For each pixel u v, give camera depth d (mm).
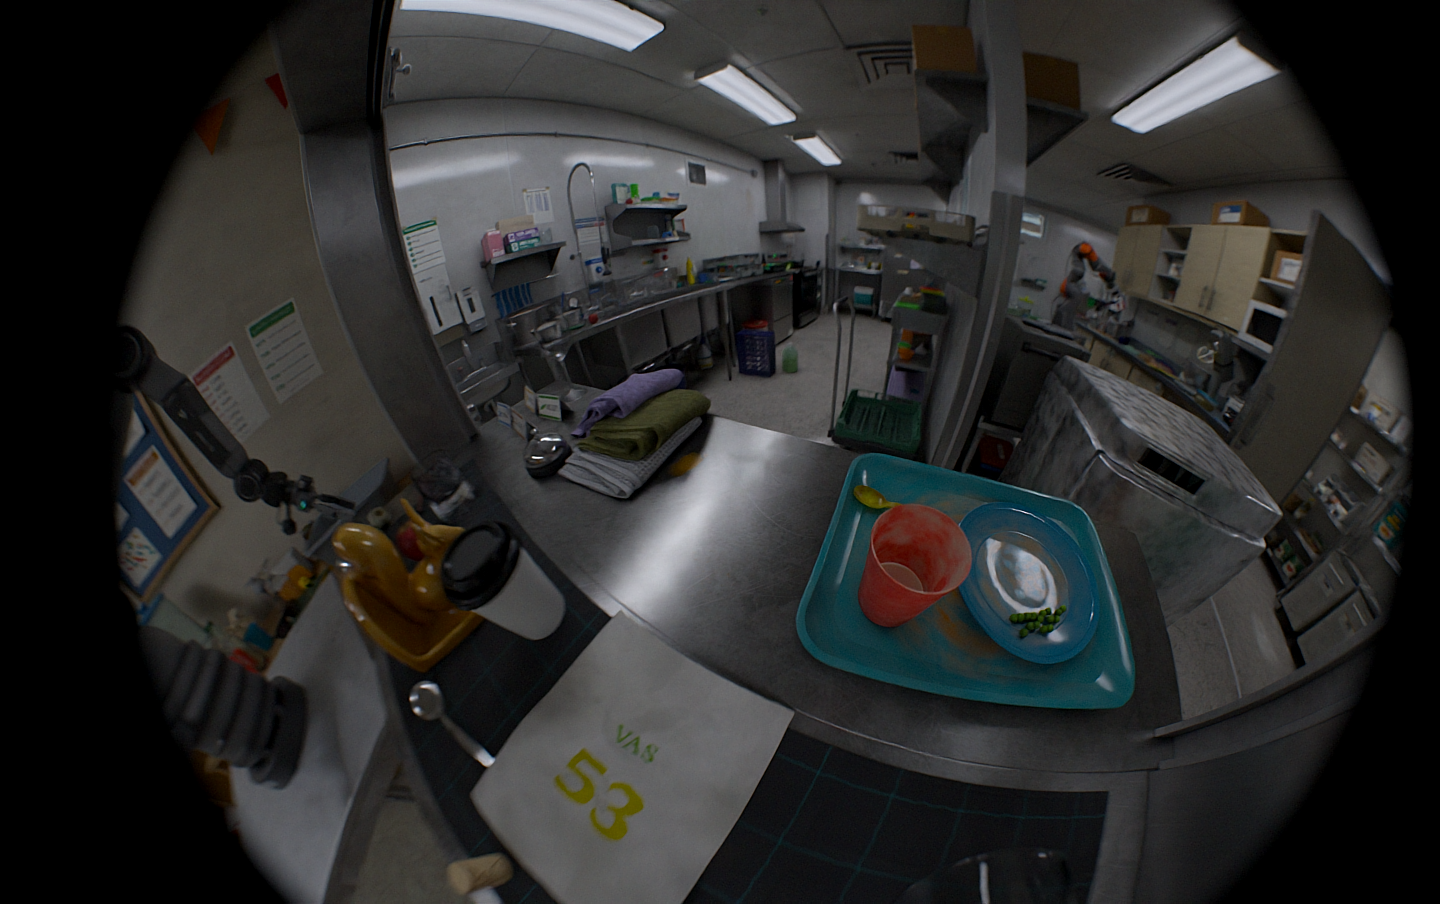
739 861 71
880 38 570
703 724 153
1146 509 289
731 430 454
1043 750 87
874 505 308
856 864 63
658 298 2264
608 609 229
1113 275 1175
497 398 1470
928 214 3125
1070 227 2317
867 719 149
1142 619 121
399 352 299
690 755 132
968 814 72
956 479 316
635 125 1447
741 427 460
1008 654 158
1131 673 84
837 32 583
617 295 2061
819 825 91
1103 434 396
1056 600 177
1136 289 1116
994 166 557
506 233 1075
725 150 2395
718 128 1919
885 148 2275
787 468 377
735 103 1452
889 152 2402
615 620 214
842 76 1018
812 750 136
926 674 162
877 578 169
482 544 162
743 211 3100
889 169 3038
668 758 129
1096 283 2509
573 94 864
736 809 102
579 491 359
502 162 867
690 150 2028
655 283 2360
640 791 107
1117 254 1268
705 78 996
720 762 127
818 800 106
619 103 1151
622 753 128
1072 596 173
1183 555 216
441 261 864
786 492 343
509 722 127
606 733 138
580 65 619
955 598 211
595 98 996
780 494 341
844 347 3469
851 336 1729
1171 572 245
